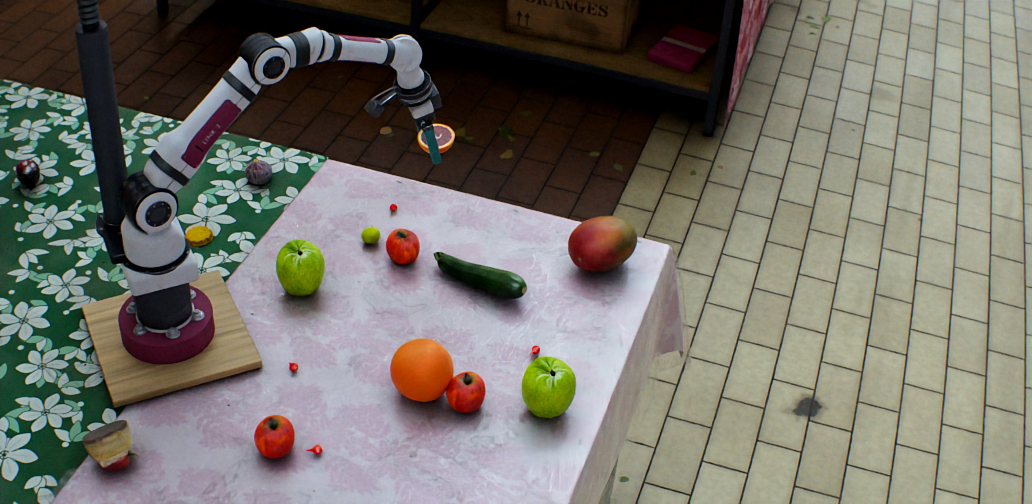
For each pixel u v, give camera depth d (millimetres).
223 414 2015
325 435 1996
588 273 2365
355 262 2347
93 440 1854
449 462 1969
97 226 2045
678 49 4291
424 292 2291
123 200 1924
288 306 2236
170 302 2031
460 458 1978
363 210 2476
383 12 4427
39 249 2313
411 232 2336
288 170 2567
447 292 2296
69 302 2200
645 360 2464
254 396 2053
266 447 1911
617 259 2318
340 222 2441
